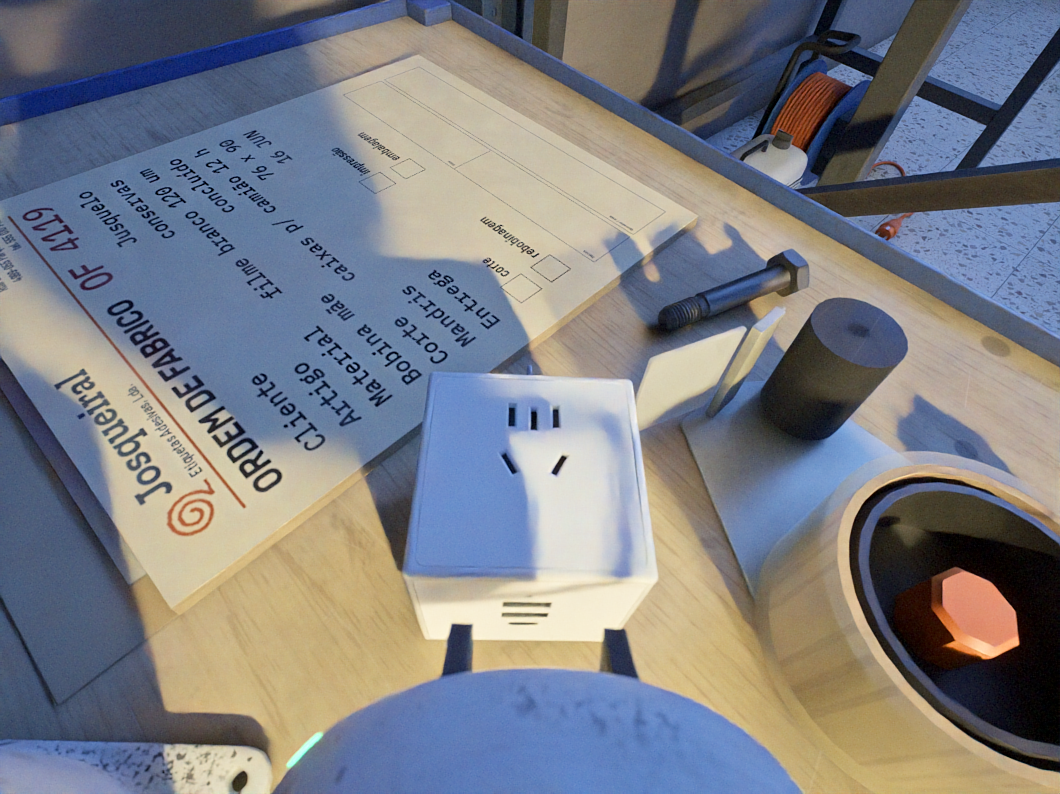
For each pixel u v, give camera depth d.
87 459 0.206
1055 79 2.037
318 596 0.190
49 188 0.292
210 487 0.203
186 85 0.374
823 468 0.232
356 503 0.211
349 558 0.199
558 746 0.061
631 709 0.069
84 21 0.567
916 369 0.270
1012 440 0.250
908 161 1.644
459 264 0.281
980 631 0.155
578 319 0.274
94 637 0.178
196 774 0.156
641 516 0.149
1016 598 0.182
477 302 0.266
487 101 0.376
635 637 0.190
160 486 0.202
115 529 0.197
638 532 0.146
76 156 0.322
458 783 0.058
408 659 0.181
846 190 0.536
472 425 0.161
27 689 0.170
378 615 0.188
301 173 0.315
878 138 0.641
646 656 0.187
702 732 0.068
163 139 0.337
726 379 0.224
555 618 0.165
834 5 1.567
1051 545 0.168
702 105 1.375
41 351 0.232
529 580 0.138
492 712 0.066
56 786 0.124
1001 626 0.157
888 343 0.204
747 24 1.415
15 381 0.229
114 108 0.352
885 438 0.245
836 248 0.321
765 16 1.450
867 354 0.200
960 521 0.184
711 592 0.200
